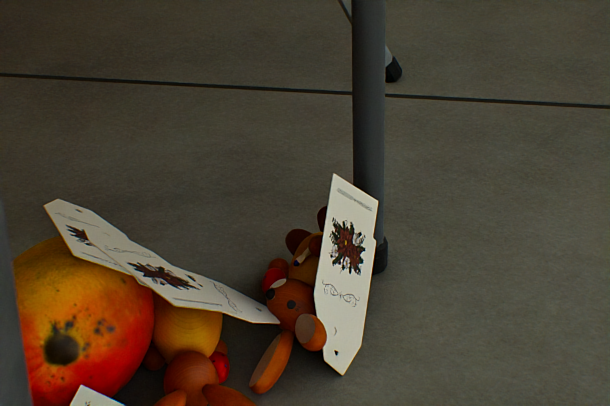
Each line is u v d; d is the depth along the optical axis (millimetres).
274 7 1446
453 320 911
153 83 1268
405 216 1039
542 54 1329
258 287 948
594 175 1100
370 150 892
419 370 860
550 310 922
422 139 1159
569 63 1309
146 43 1354
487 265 975
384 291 944
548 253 990
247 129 1177
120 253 808
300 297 846
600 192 1074
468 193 1072
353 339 876
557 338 892
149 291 823
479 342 888
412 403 830
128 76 1280
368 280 908
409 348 882
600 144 1151
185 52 1333
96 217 872
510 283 953
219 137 1162
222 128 1178
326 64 1306
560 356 874
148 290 820
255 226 1025
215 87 1260
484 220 1033
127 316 781
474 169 1109
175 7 1445
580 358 872
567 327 904
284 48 1343
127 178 1095
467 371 860
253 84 1263
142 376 855
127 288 791
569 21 1409
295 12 1432
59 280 769
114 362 772
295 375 856
